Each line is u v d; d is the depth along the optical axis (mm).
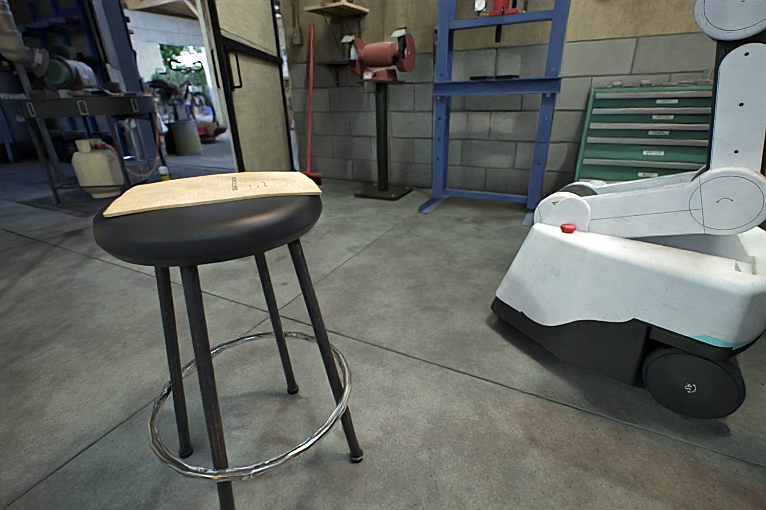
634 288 887
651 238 1139
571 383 1028
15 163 5038
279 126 3156
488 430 896
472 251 1875
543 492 755
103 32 3739
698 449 833
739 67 787
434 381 1051
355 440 810
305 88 3297
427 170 3043
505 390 1012
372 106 3060
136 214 500
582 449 842
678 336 845
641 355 940
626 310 906
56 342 1275
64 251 2042
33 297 1573
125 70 4427
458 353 1159
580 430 888
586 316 975
